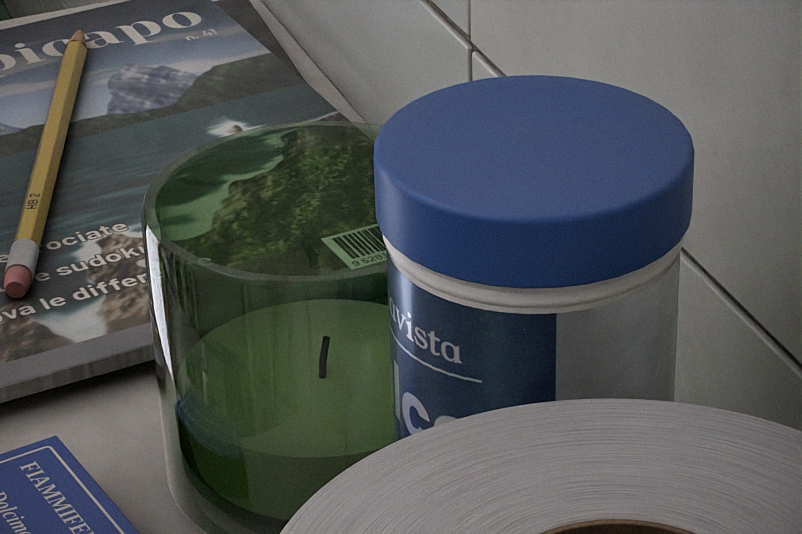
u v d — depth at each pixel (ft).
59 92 2.222
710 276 1.599
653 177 1.275
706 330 1.613
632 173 1.280
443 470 1.184
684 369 1.663
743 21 1.456
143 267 1.957
